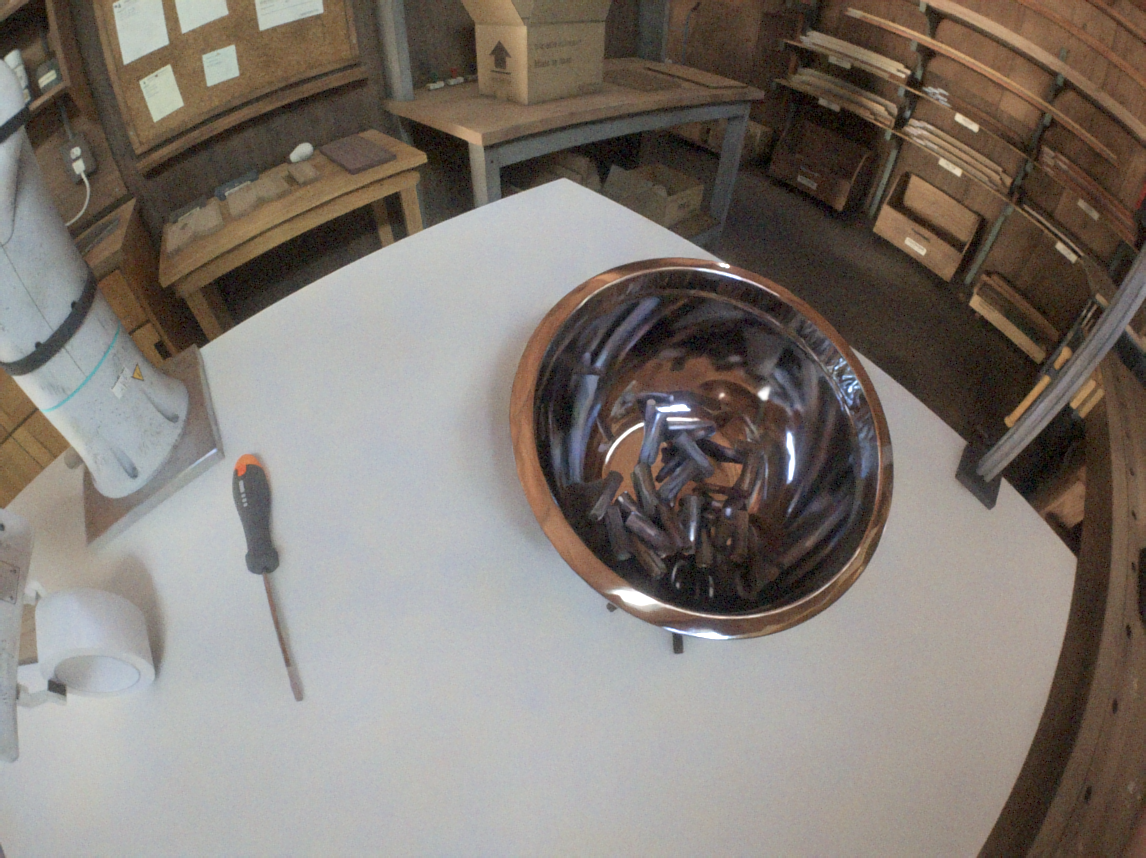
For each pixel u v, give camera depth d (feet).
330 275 1.797
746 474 1.119
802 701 0.830
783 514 1.041
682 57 9.526
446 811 0.696
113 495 1.011
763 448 1.155
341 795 0.688
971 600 0.922
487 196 3.772
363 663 0.890
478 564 1.058
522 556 1.074
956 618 0.898
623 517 1.116
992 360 5.911
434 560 1.060
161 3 1.863
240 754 0.701
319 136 4.081
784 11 7.276
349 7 3.201
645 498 1.100
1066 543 1.786
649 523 1.028
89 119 1.959
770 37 8.021
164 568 0.966
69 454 0.961
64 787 0.431
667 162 9.676
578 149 6.680
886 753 0.711
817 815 0.648
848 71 7.145
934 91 5.542
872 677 0.841
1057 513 1.878
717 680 0.881
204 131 2.966
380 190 3.796
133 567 0.949
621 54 5.809
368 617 0.960
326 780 0.705
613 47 5.633
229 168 3.583
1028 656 0.767
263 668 0.848
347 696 0.837
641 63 5.554
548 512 0.711
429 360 1.472
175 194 3.294
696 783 0.736
